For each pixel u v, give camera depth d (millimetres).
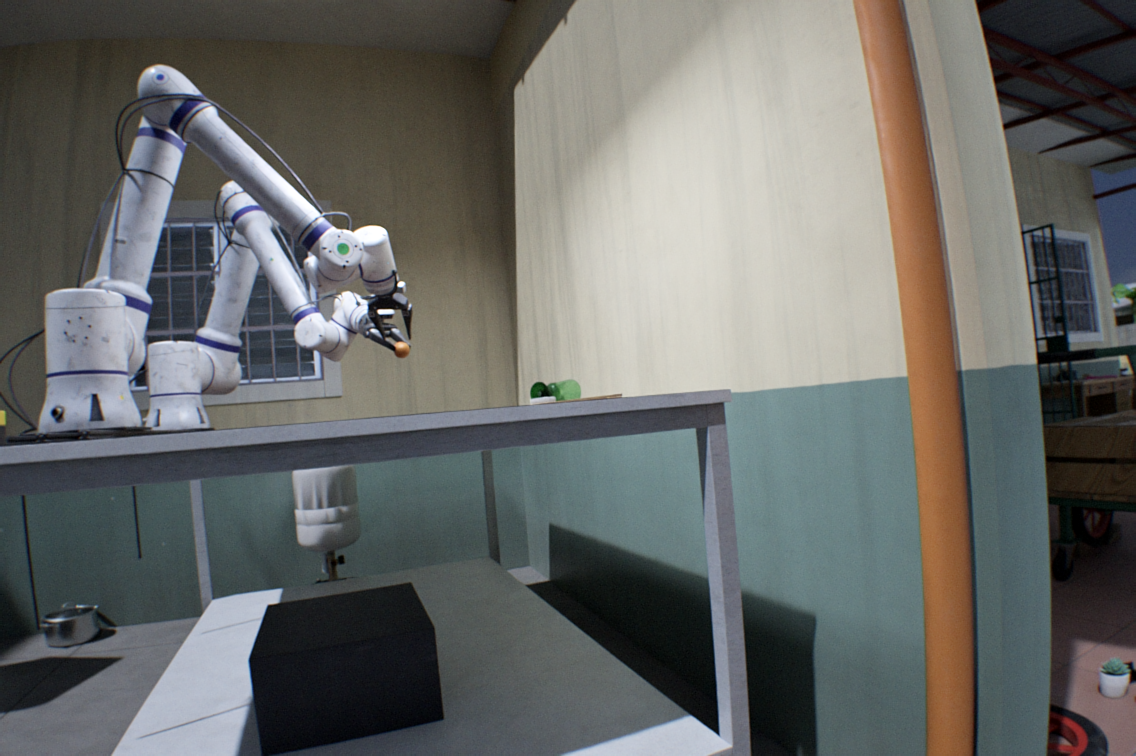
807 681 1355
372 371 3262
